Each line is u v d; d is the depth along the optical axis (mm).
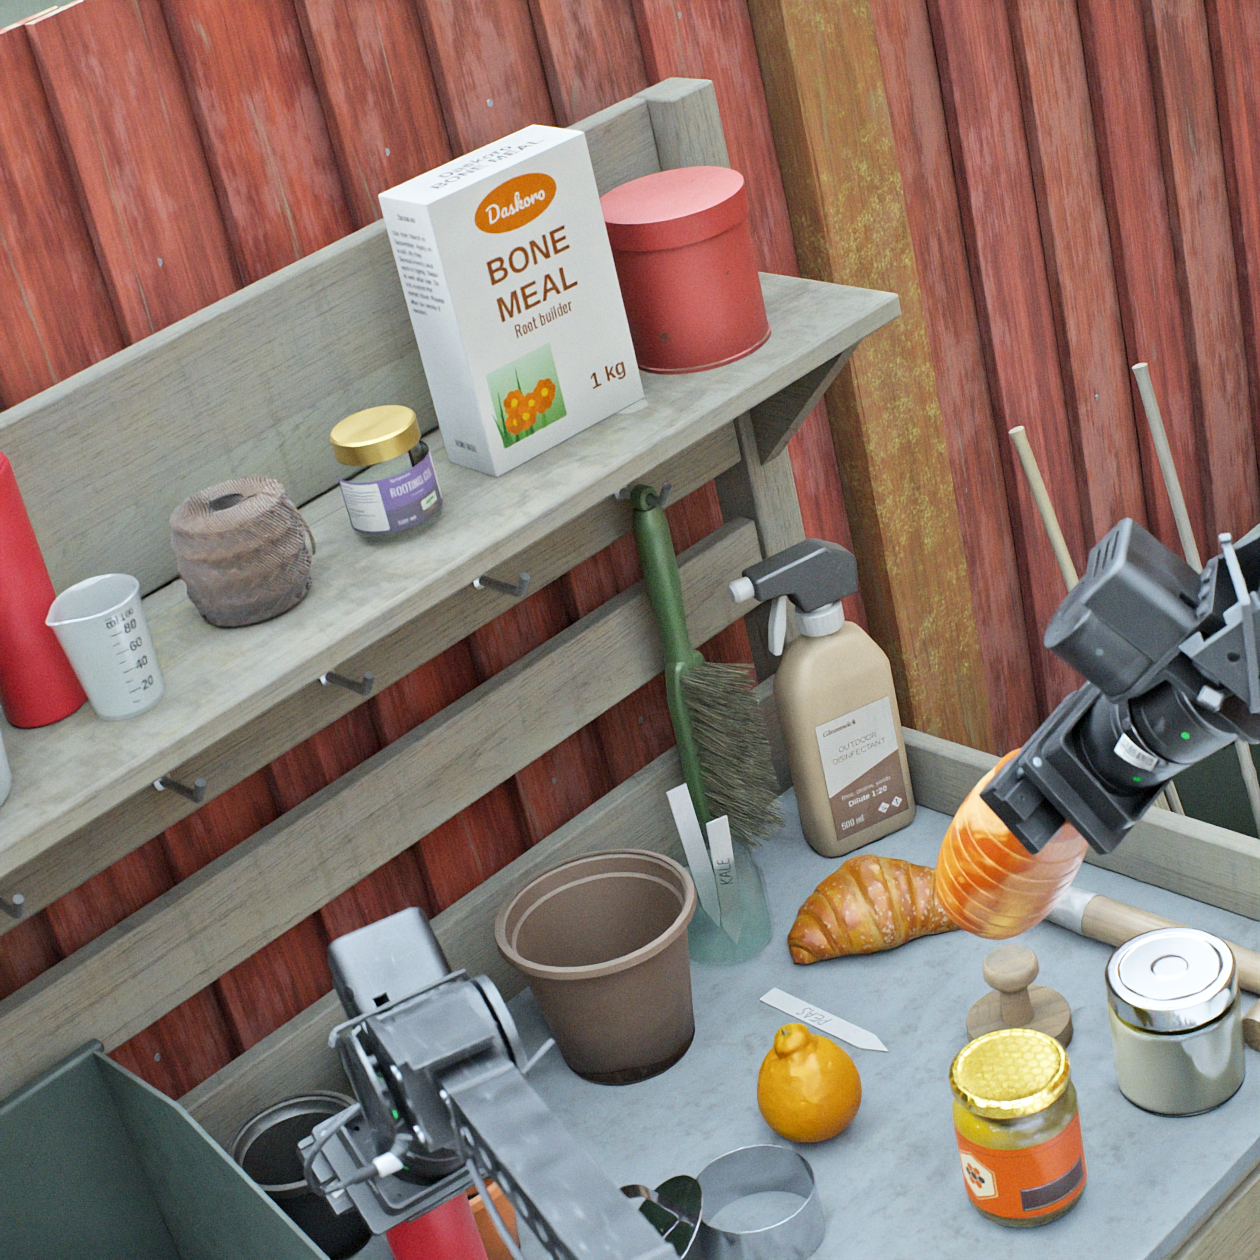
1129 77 2225
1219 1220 1458
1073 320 2230
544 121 1750
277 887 1609
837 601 1777
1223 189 2385
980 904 1381
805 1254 1469
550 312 1553
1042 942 1699
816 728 1787
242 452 1539
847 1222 1493
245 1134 1568
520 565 1701
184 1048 1694
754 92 1897
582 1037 1637
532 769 1866
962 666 2185
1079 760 1281
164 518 1508
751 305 1643
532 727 1742
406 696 1763
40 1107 1474
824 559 1751
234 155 1556
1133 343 2308
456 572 1462
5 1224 1472
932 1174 1514
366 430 1486
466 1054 1134
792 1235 1456
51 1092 1478
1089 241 2236
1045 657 2309
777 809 1923
